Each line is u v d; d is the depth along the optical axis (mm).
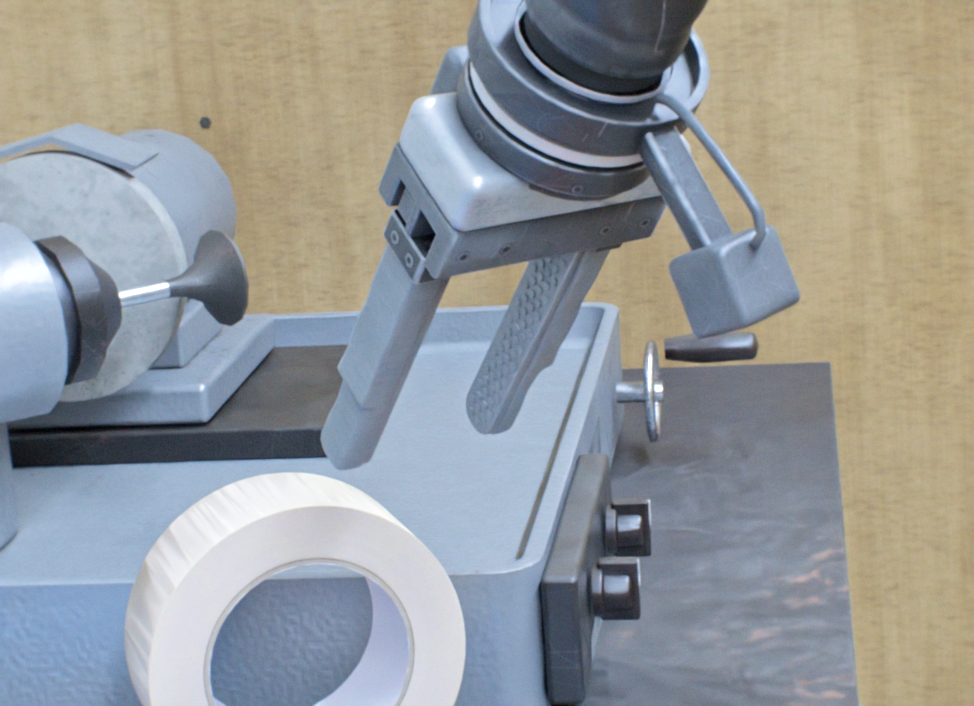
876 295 1483
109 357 1134
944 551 1519
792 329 1495
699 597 1059
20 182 1117
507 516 1051
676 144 636
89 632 931
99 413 1179
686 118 625
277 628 920
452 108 661
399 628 866
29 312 998
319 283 1528
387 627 883
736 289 613
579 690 916
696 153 1475
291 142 1507
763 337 1499
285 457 1168
